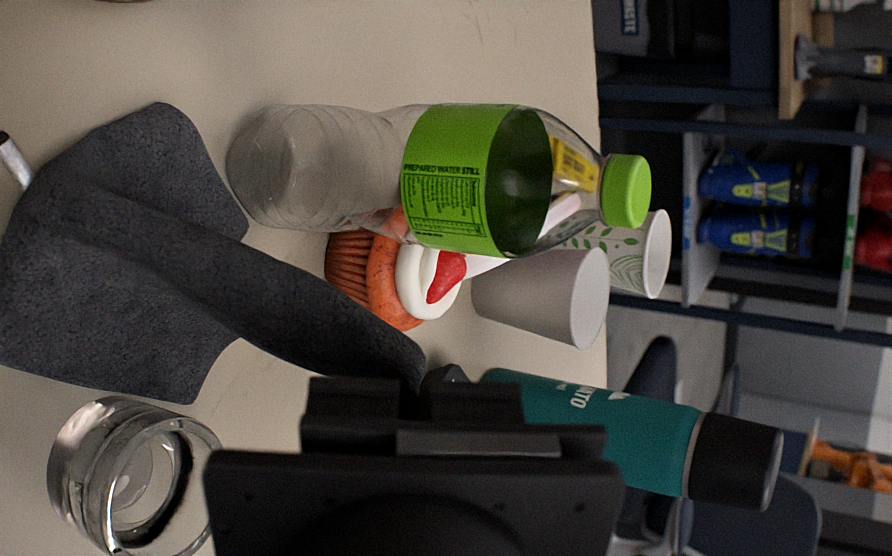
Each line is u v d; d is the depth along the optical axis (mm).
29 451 300
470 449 182
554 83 693
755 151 2096
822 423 5283
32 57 278
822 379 5398
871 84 1965
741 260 2356
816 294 2286
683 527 1913
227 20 363
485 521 175
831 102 2013
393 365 285
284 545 185
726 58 2184
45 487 308
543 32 661
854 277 2159
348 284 439
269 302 280
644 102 2389
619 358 3406
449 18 531
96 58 304
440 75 531
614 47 1944
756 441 515
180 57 343
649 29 1861
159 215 277
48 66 285
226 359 395
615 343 3323
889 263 1778
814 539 2149
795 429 5273
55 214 261
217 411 394
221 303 278
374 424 189
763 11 1629
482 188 290
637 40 1891
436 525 167
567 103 723
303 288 284
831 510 2940
